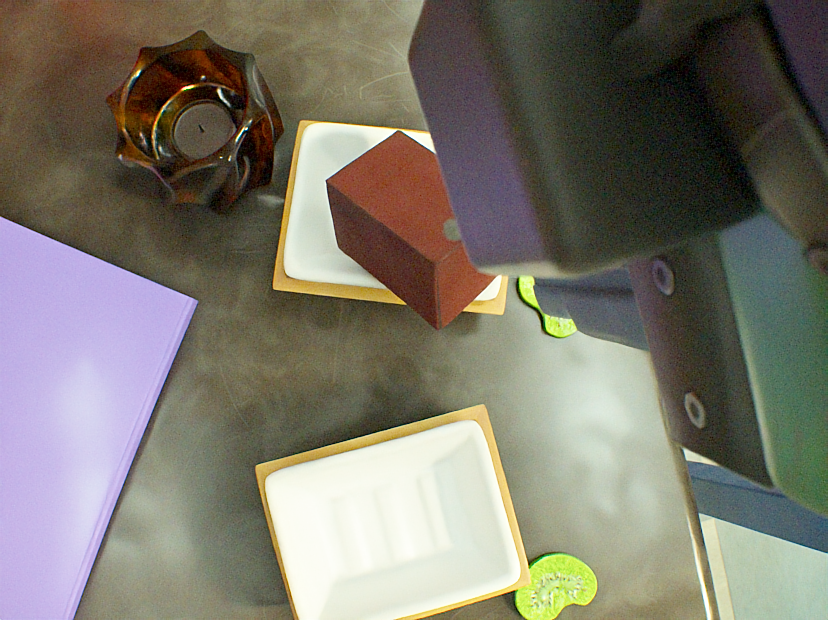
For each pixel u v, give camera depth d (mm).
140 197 396
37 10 416
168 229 394
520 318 389
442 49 51
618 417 381
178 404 379
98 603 361
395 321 387
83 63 410
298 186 347
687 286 61
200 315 386
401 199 303
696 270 58
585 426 380
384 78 409
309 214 353
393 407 380
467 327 387
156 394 374
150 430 376
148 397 369
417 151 320
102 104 405
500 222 51
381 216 298
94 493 361
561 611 364
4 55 411
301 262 346
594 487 375
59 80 408
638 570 368
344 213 320
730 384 58
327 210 369
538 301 137
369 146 358
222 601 363
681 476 377
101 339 373
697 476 578
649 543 370
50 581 352
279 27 414
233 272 390
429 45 54
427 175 310
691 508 375
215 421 378
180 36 413
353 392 381
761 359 51
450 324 387
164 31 413
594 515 372
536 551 369
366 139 354
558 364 385
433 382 383
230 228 394
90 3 416
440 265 284
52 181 398
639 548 370
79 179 398
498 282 343
